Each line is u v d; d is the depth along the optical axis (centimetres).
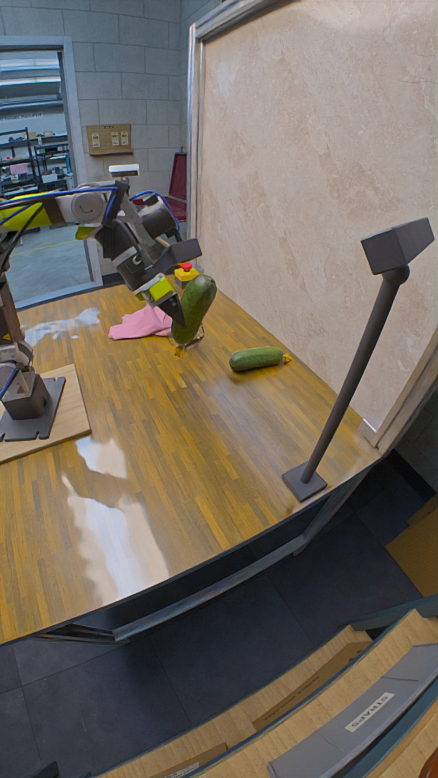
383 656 47.7
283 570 107.4
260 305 85.4
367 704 37.6
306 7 33.1
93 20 124.3
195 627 90.6
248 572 88.4
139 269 42.8
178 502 48.0
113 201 34.1
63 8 112.0
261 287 81.9
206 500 48.6
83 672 75.0
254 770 33.6
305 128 47.4
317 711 40.9
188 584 101.8
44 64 301.6
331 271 57.9
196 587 101.2
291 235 63.9
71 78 144.7
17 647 76.4
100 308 91.6
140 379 68.5
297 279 67.9
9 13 101.2
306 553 112.5
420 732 18.9
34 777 44.2
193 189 89.5
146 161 216.4
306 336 72.4
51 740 58.2
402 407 49.8
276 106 50.3
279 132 53.2
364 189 43.4
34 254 353.3
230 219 82.8
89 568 38.7
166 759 53.5
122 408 61.8
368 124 36.8
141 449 54.9
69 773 52.6
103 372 69.5
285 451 56.7
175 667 80.2
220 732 59.7
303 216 58.4
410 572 102.3
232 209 80.0
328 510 80.6
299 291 68.8
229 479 51.8
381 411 58.3
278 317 79.8
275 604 97.8
